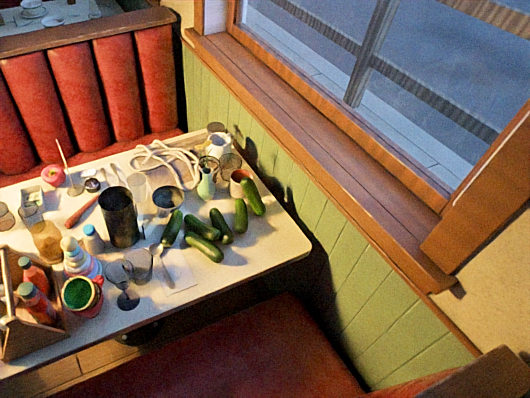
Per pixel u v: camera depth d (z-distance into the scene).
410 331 0.965
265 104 1.207
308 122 1.142
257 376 1.204
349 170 1.001
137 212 1.275
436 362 0.915
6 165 1.789
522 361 0.673
